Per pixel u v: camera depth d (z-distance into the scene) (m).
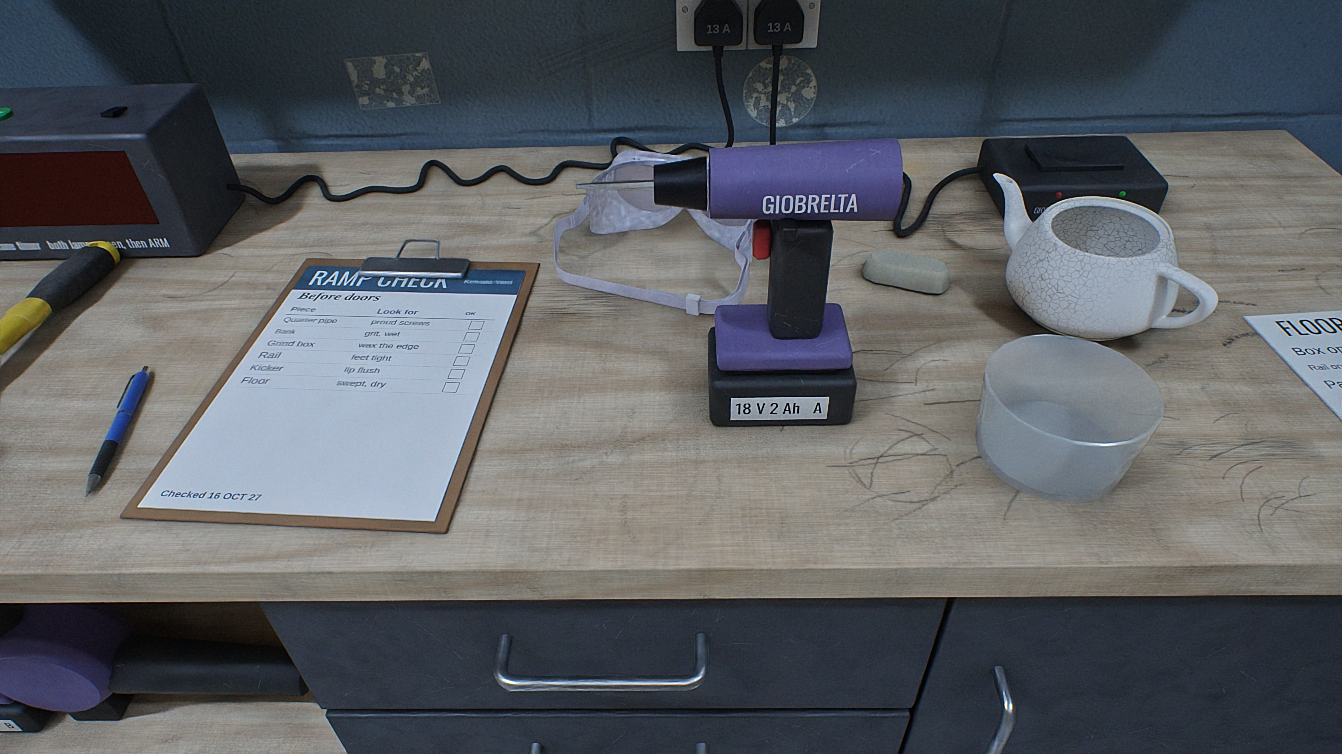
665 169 0.527
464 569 0.543
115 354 0.721
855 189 0.512
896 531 0.553
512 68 0.946
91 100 0.808
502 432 0.634
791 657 0.621
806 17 0.865
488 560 0.546
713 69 0.943
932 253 0.798
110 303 0.778
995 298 0.741
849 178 0.510
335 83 0.960
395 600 0.581
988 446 0.608
